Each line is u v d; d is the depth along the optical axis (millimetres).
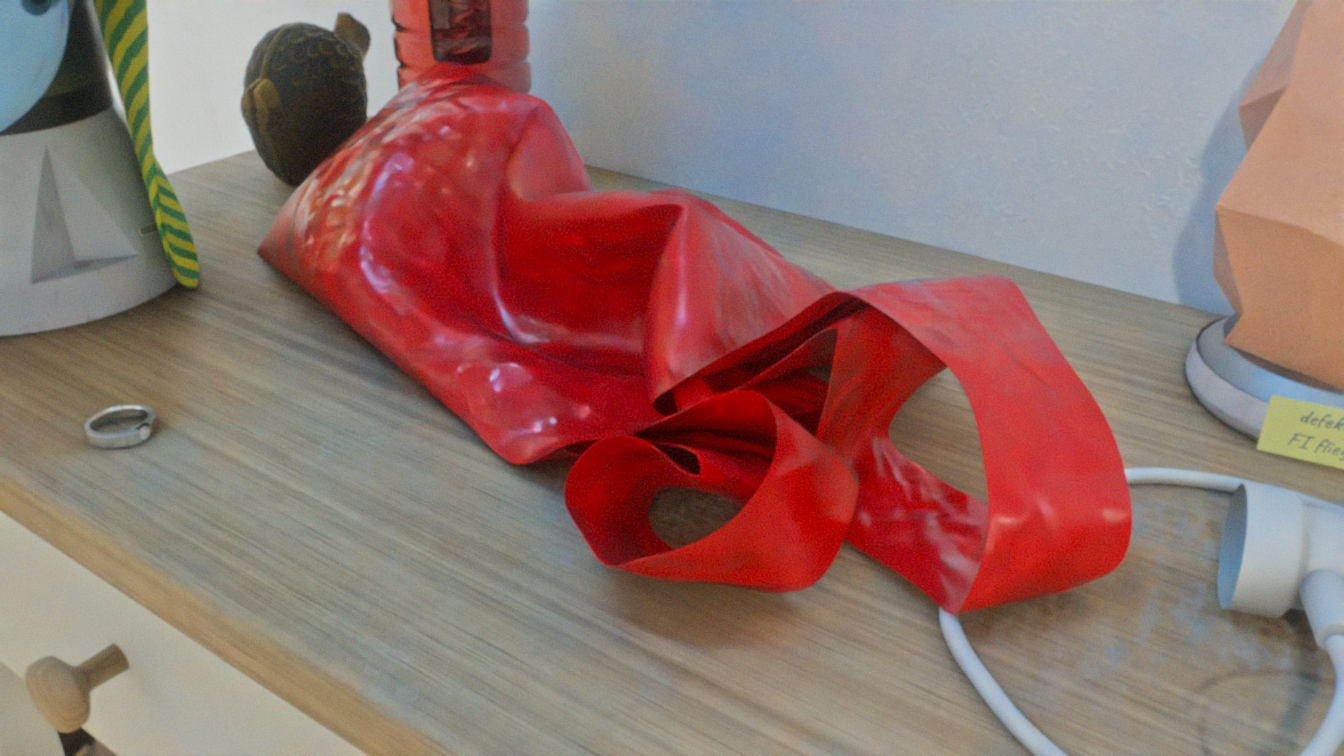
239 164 696
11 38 341
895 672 307
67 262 494
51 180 480
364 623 323
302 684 315
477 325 441
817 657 312
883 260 564
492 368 414
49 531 386
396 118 505
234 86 900
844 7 576
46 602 471
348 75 636
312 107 624
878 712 294
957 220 585
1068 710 294
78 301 490
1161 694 299
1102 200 537
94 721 494
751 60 619
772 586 325
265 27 850
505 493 381
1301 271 386
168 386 446
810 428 416
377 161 478
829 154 613
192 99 940
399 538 359
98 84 495
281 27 628
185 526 363
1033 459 313
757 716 292
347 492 381
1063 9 515
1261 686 302
